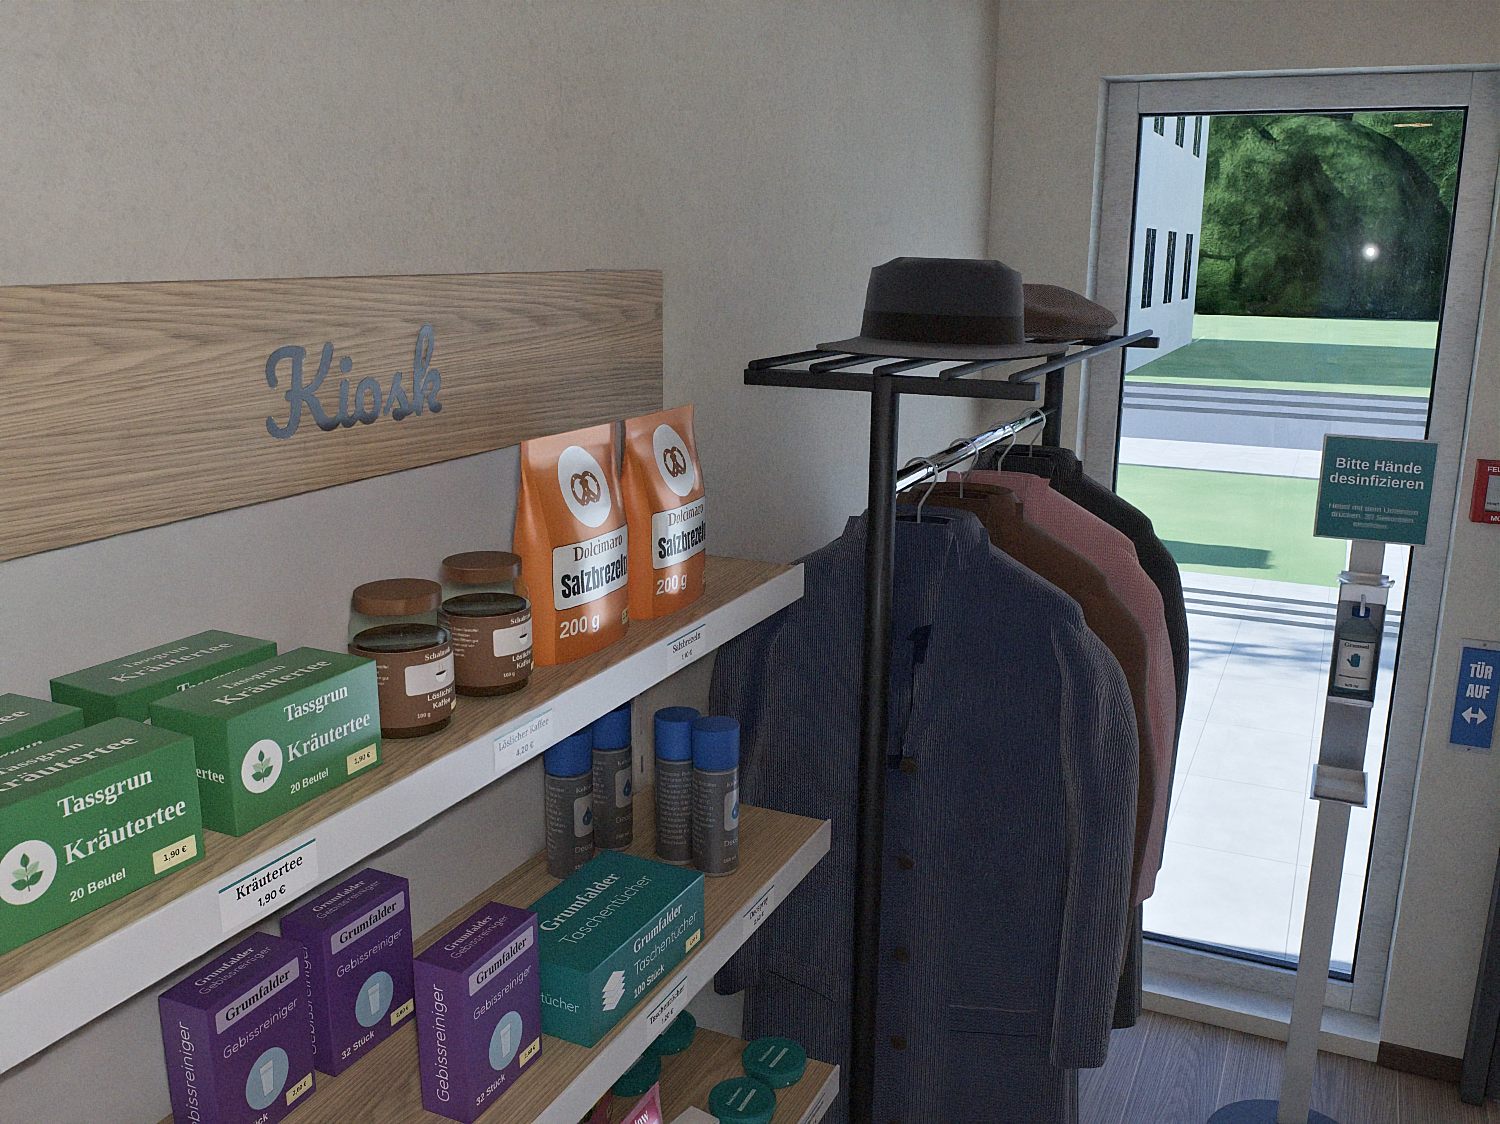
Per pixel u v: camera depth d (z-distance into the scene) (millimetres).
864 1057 1619
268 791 782
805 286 2023
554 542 1066
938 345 1518
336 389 997
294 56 1030
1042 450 2159
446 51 1196
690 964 1184
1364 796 2355
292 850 754
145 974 665
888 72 2254
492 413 1183
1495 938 2722
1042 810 1592
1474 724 2713
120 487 828
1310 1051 2678
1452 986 2862
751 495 1925
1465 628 2700
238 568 979
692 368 1710
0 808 624
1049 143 2855
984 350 1513
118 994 651
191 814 725
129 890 694
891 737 1610
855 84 2121
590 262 1459
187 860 727
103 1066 911
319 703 815
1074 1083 1693
